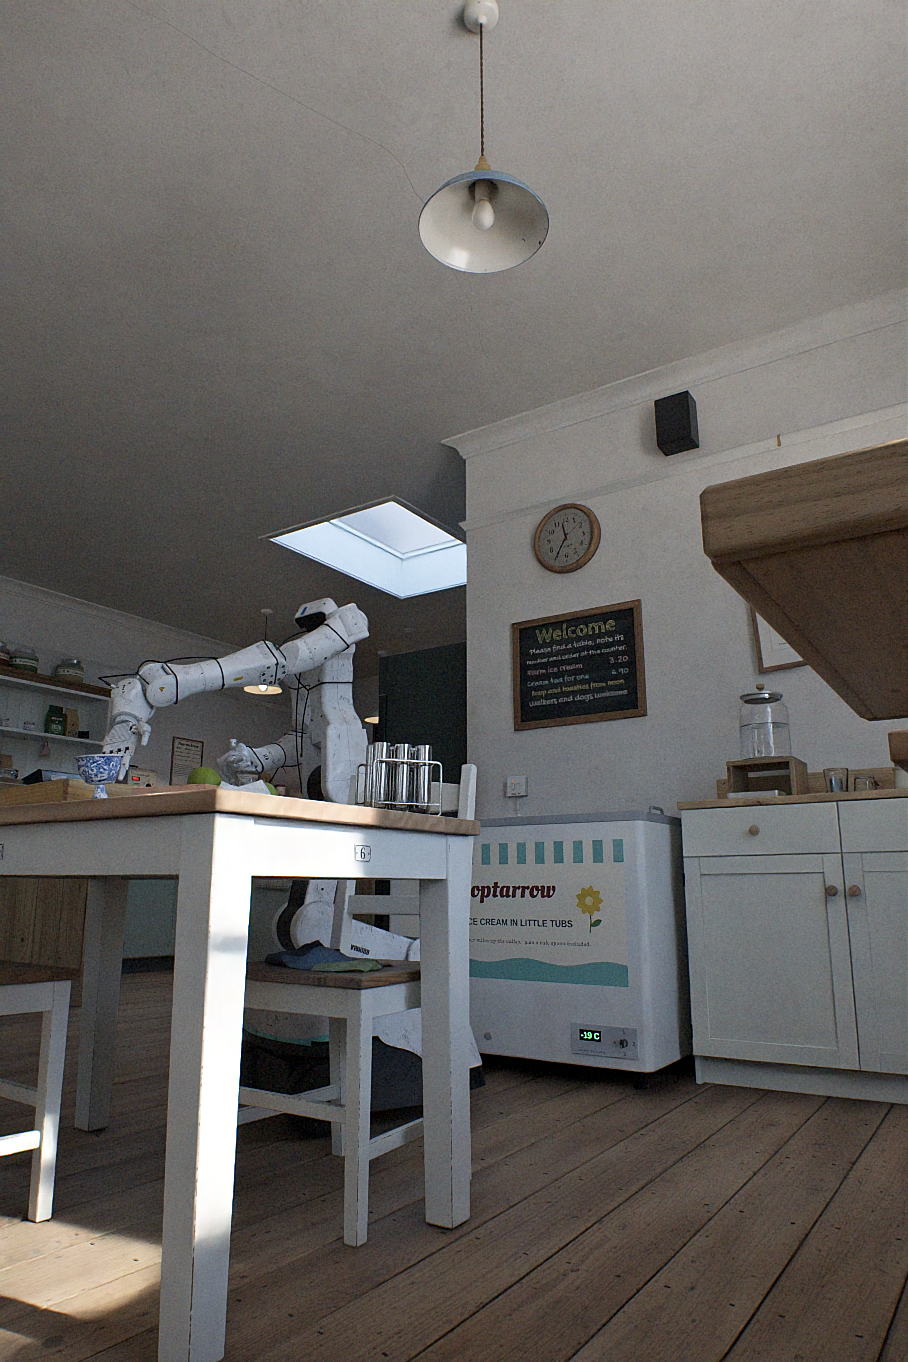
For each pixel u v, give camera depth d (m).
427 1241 1.493
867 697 0.605
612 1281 1.333
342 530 6.103
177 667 2.168
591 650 3.691
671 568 3.565
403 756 1.713
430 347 3.546
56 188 2.704
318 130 2.503
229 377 3.753
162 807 1.245
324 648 2.362
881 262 3.025
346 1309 1.242
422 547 6.550
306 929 2.342
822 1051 2.509
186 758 7.428
